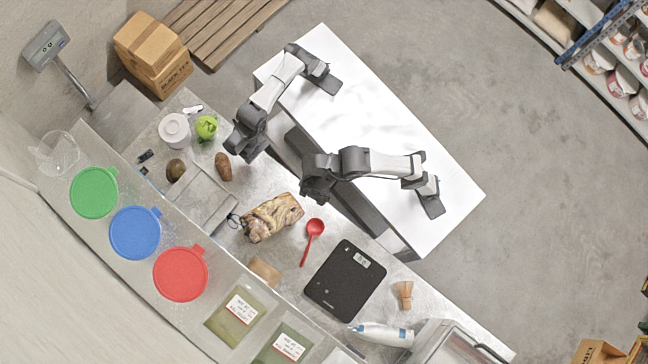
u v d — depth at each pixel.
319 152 2.468
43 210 1.145
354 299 1.703
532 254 2.709
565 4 2.545
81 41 2.229
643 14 2.155
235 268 1.258
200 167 1.706
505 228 2.728
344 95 1.904
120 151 2.553
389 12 2.967
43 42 1.852
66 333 0.603
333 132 1.868
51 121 2.457
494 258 2.684
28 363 0.432
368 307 1.726
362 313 1.719
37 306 0.595
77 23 2.099
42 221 1.040
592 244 2.757
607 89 2.881
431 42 2.946
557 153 2.865
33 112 2.249
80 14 2.071
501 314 2.617
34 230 0.915
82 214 1.144
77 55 2.279
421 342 1.594
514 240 2.718
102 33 2.342
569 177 2.838
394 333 1.620
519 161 2.827
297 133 2.479
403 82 2.867
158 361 0.841
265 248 1.741
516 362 2.561
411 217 1.823
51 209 1.242
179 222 1.270
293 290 1.717
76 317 0.696
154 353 0.869
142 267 1.235
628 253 2.768
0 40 1.687
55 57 2.025
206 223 1.680
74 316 0.692
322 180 1.394
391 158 1.362
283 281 1.721
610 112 2.980
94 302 0.851
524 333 2.603
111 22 2.344
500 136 2.850
